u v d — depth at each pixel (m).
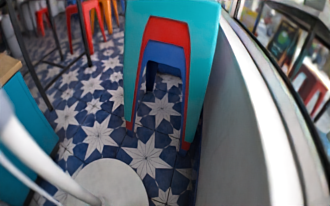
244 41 0.396
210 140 0.430
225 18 0.713
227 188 0.218
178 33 0.317
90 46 1.118
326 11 0.189
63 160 0.509
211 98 0.551
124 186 0.468
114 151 0.592
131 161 0.572
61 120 0.655
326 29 0.227
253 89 0.213
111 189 0.445
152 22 0.320
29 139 0.115
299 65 0.392
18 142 0.093
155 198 0.478
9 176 0.229
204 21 0.278
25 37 1.824
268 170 0.112
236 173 0.203
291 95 0.165
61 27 1.933
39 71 0.963
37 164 0.125
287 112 0.158
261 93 0.209
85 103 0.765
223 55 0.466
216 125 0.402
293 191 0.089
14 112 0.262
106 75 0.971
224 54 0.453
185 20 0.291
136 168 0.554
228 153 0.263
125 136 0.653
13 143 0.086
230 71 0.360
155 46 0.360
